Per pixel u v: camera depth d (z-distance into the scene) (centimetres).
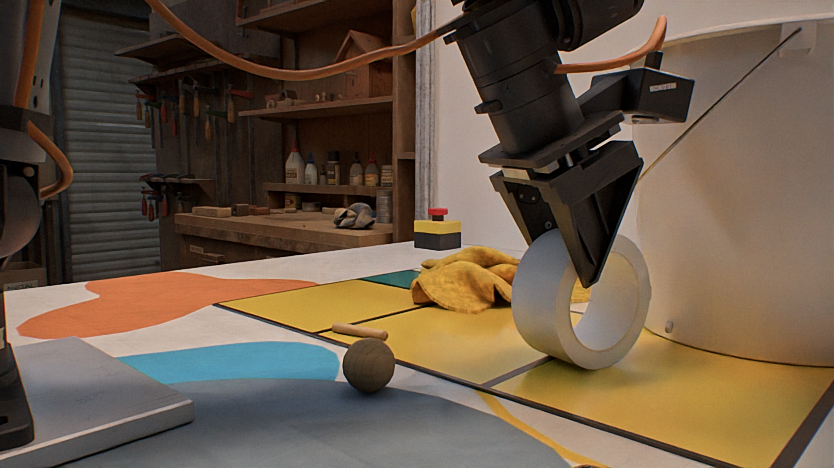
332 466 31.9
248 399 41.1
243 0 287.2
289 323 59.9
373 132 236.9
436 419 37.9
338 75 248.3
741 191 47.7
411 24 167.7
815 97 44.4
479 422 37.5
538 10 40.5
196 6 316.9
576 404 39.8
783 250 46.9
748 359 49.6
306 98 263.7
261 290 77.2
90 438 32.9
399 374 46.1
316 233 178.6
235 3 292.0
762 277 47.9
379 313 64.2
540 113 41.2
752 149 46.8
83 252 498.6
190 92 328.5
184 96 311.2
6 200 33.8
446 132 125.9
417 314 63.8
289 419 37.8
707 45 47.9
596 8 41.0
